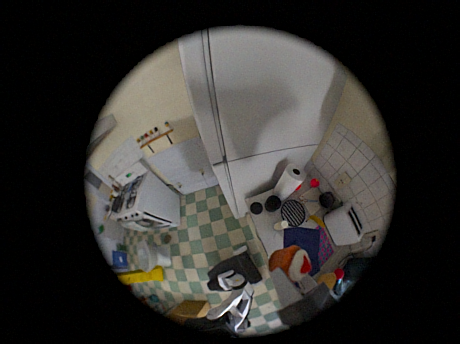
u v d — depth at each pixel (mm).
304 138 345
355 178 253
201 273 783
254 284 610
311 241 346
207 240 1102
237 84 127
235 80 118
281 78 122
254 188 589
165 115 530
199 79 95
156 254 654
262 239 397
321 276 186
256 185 563
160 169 954
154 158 794
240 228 1217
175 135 742
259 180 523
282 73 109
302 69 89
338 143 314
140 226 603
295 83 132
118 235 610
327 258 254
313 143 402
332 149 371
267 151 345
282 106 197
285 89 150
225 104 162
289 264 88
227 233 1174
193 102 132
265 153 354
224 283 554
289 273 78
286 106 198
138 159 664
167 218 938
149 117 448
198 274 766
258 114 207
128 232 892
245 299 272
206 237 1129
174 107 518
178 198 1432
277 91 155
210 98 142
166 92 369
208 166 1295
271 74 113
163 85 304
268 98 170
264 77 119
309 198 513
